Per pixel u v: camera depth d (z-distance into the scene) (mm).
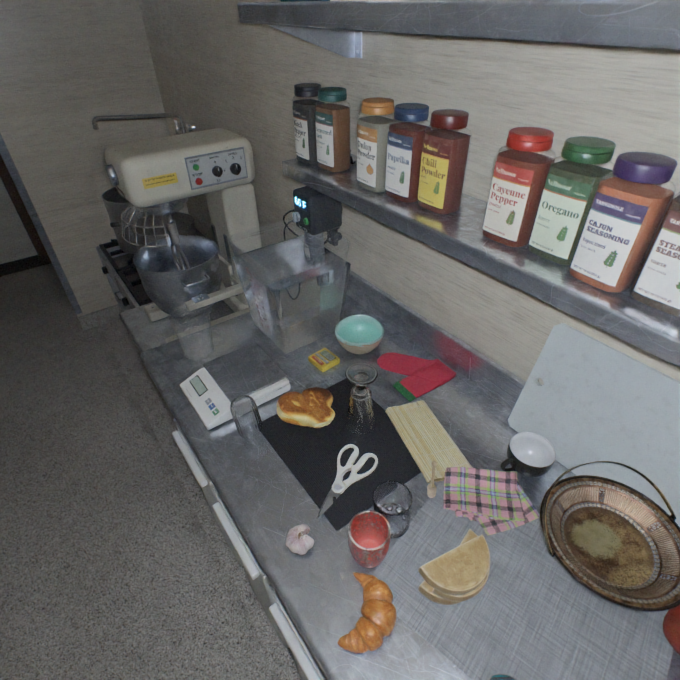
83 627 1597
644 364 888
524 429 1112
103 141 2567
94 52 2345
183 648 1541
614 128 777
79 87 2380
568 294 729
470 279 1185
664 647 755
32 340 2958
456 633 776
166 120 2707
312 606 815
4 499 2013
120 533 1877
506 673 729
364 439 1115
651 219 633
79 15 2239
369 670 736
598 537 847
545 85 843
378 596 783
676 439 858
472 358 1241
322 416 1113
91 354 2832
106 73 2419
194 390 1226
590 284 732
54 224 2627
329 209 1282
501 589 832
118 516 1939
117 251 2659
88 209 2695
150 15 2286
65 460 2180
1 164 3304
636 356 899
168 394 1258
